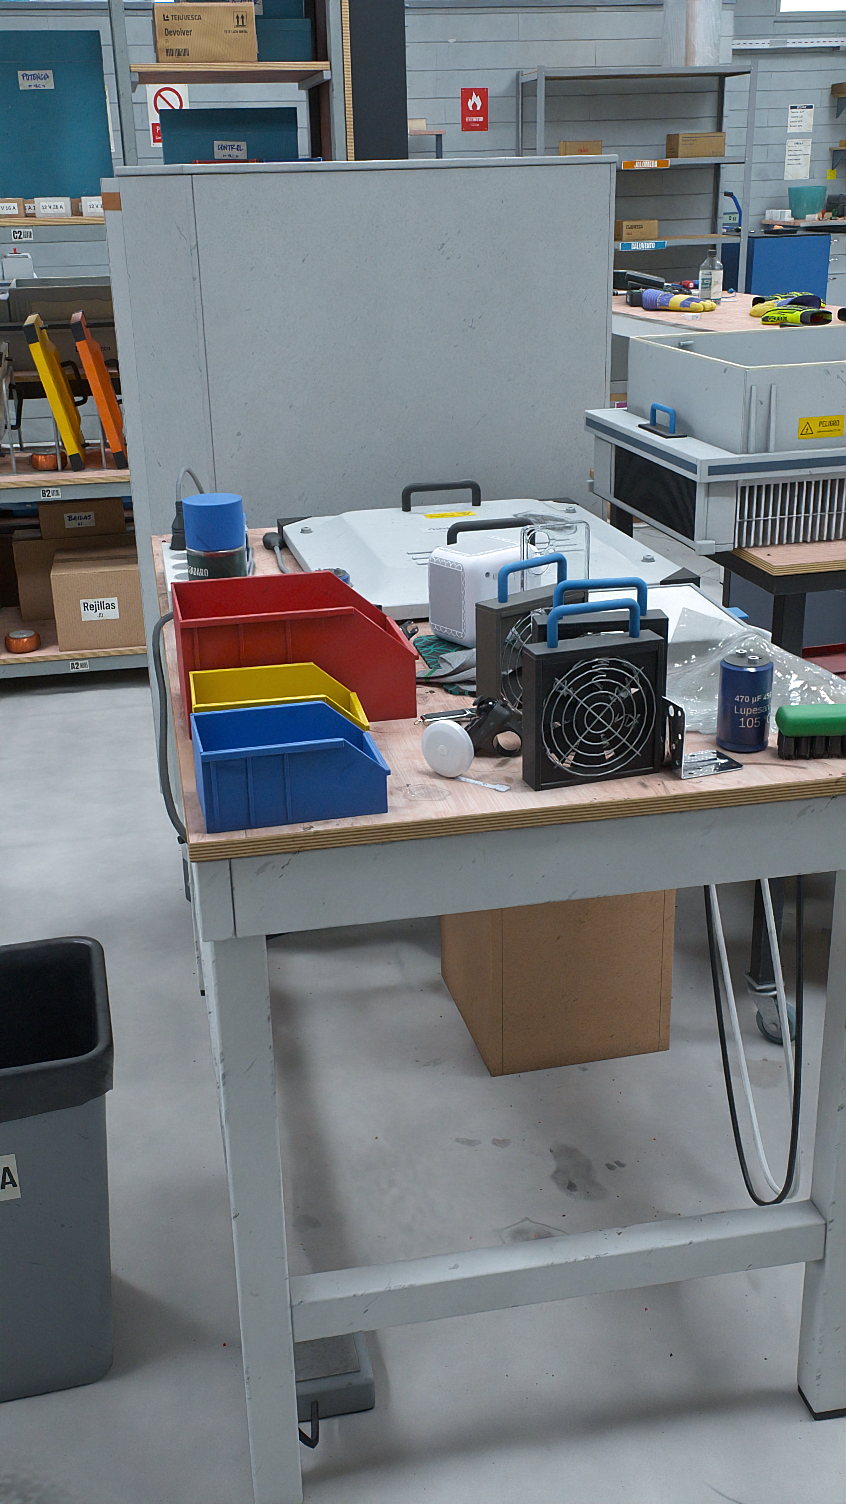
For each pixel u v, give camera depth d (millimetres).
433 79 7870
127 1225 2021
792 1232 1584
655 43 8020
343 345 2490
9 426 3922
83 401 4137
